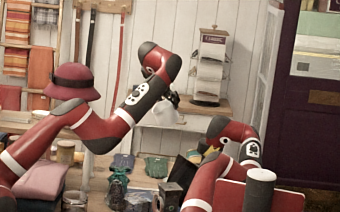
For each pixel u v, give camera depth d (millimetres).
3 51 4566
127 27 4530
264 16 4516
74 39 4548
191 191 2165
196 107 4290
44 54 4376
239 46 4563
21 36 4394
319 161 4762
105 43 4555
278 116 4679
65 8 4499
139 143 4721
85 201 2478
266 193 1830
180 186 2707
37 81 4411
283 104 4660
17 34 4399
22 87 4624
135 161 3173
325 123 4696
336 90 4638
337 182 4807
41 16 4414
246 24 4529
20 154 2236
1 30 4377
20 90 4383
